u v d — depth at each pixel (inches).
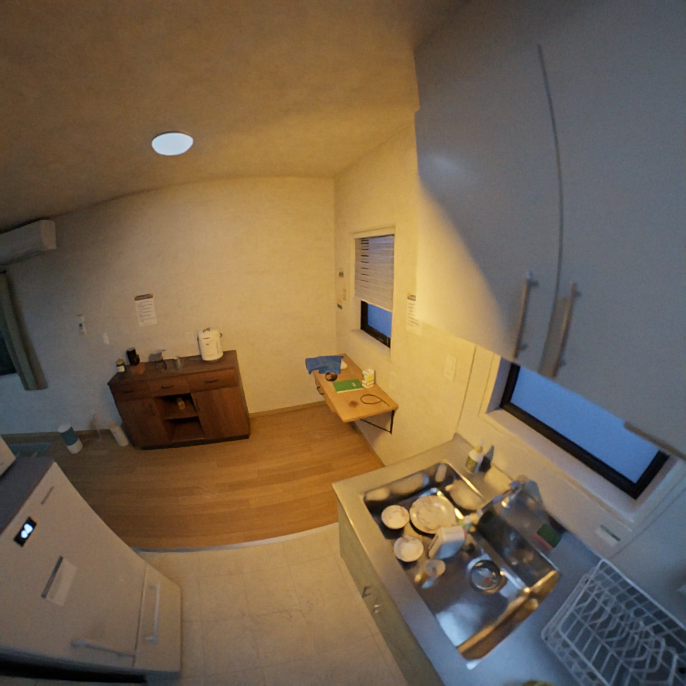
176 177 58.61
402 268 54.93
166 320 78.93
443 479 39.44
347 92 29.77
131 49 9.86
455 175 19.74
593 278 10.43
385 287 65.87
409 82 25.43
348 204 76.53
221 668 17.47
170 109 24.67
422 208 25.66
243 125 38.14
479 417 37.96
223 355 86.63
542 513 23.55
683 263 4.72
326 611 33.22
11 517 7.22
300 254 90.65
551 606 11.56
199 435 83.18
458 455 40.14
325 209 88.01
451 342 43.58
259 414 105.22
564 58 5.66
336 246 92.52
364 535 26.91
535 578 17.72
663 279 5.95
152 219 65.22
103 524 20.32
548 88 7.84
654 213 5.52
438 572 24.34
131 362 67.15
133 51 10.23
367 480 36.54
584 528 16.80
